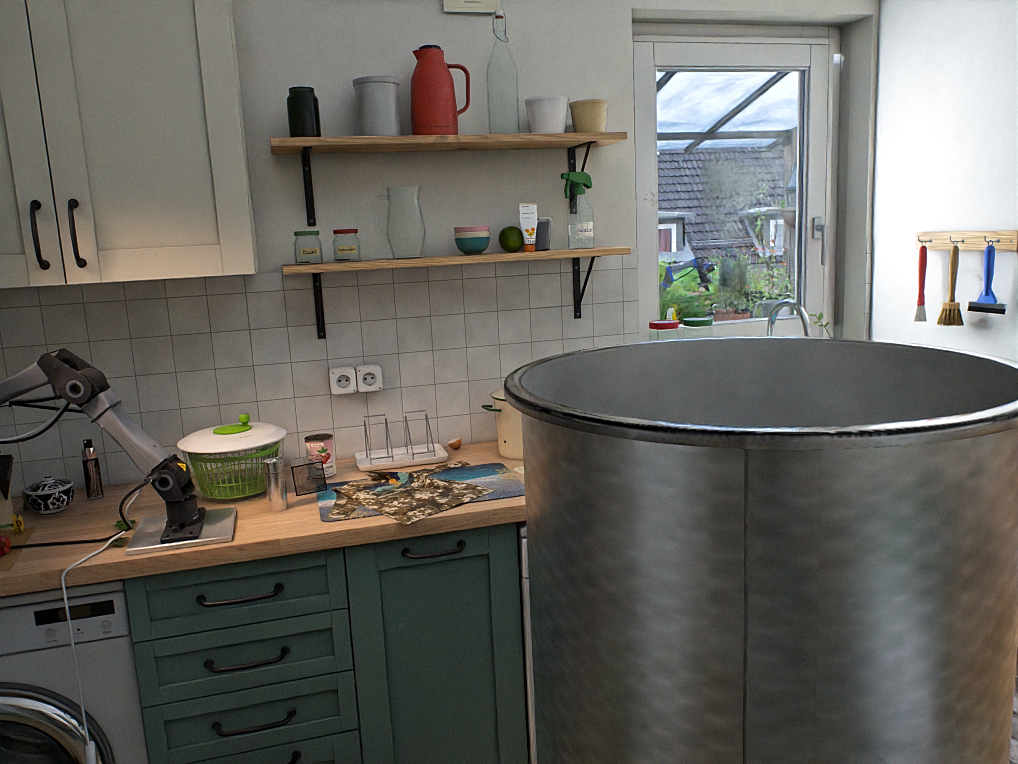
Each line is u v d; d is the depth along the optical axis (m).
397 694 1.893
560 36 2.322
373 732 1.883
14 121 1.709
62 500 1.945
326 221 2.230
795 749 0.851
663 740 0.906
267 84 2.135
